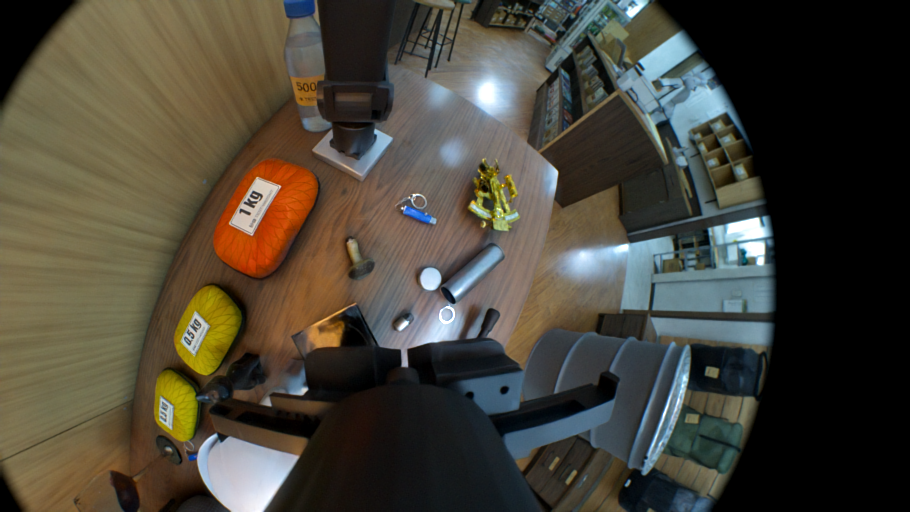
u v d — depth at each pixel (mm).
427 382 79
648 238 986
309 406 63
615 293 1174
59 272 82
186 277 265
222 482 168
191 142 187
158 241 223
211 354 225
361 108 161
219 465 182
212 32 94
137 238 183
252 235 218
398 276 286
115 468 178
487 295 294
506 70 1195
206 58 117
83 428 117
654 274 1234
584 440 781
